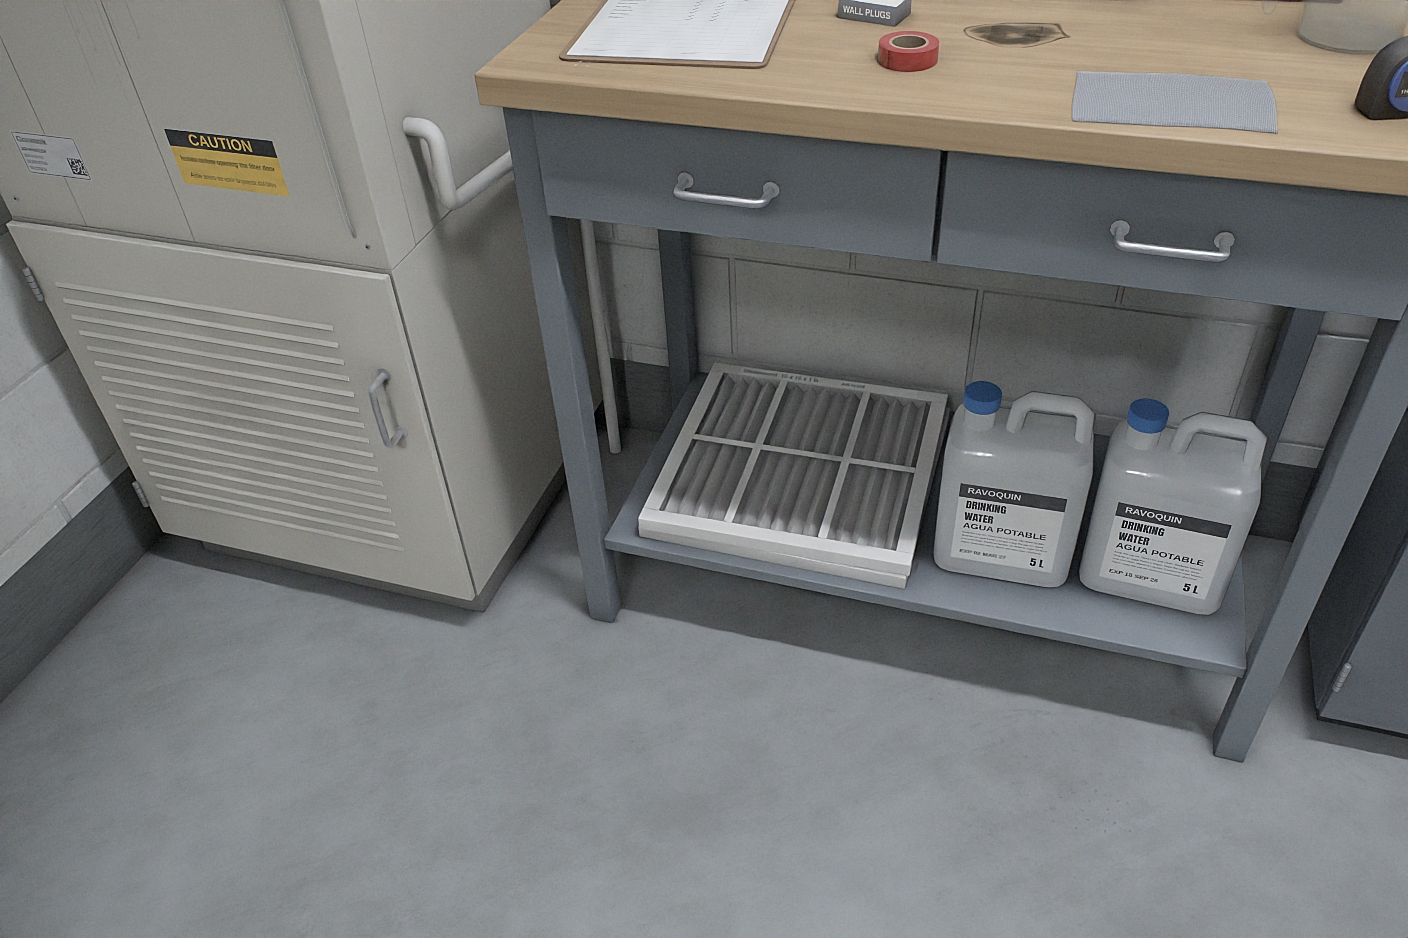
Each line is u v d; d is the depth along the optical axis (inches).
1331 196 40.24
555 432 75.53
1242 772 60.77
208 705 66.94
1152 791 60.11
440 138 52.41
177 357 61.63
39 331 65.83
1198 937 54.06
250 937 55.93
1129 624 59.72
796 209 47.17
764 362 77.50
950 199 44.77
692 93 44.52
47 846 60.22
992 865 57.27
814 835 58.94
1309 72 43.68
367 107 49.48
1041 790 60.42
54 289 61.10
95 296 60.43
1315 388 66.09
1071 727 63.37
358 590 73.57
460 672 68.08
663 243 70.99
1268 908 55.00
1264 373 66.47
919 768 61.75
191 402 63.84
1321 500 49.15
